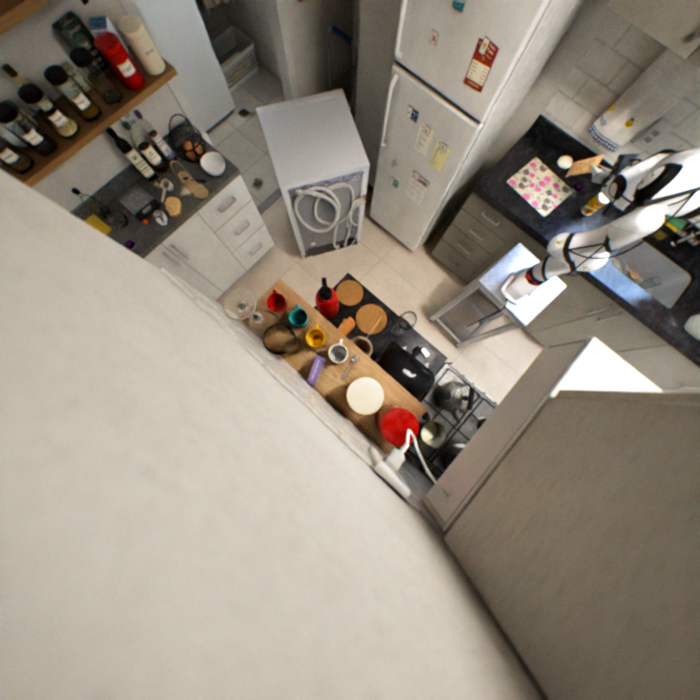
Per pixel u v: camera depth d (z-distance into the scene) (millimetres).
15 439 69
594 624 190
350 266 2335
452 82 1116
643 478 232
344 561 140
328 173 1488
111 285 219
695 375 1443
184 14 1838
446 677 124
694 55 855
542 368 490
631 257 1557
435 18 996
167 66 1071
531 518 288
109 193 1376
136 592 62
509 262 1450
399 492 420
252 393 269
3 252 138
